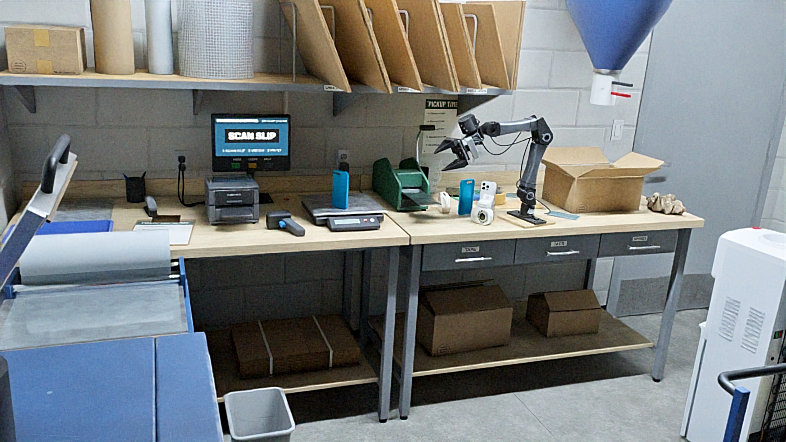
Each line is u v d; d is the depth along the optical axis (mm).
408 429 2964
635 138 3850
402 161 3332
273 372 2944
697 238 4252
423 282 3692
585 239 3043
